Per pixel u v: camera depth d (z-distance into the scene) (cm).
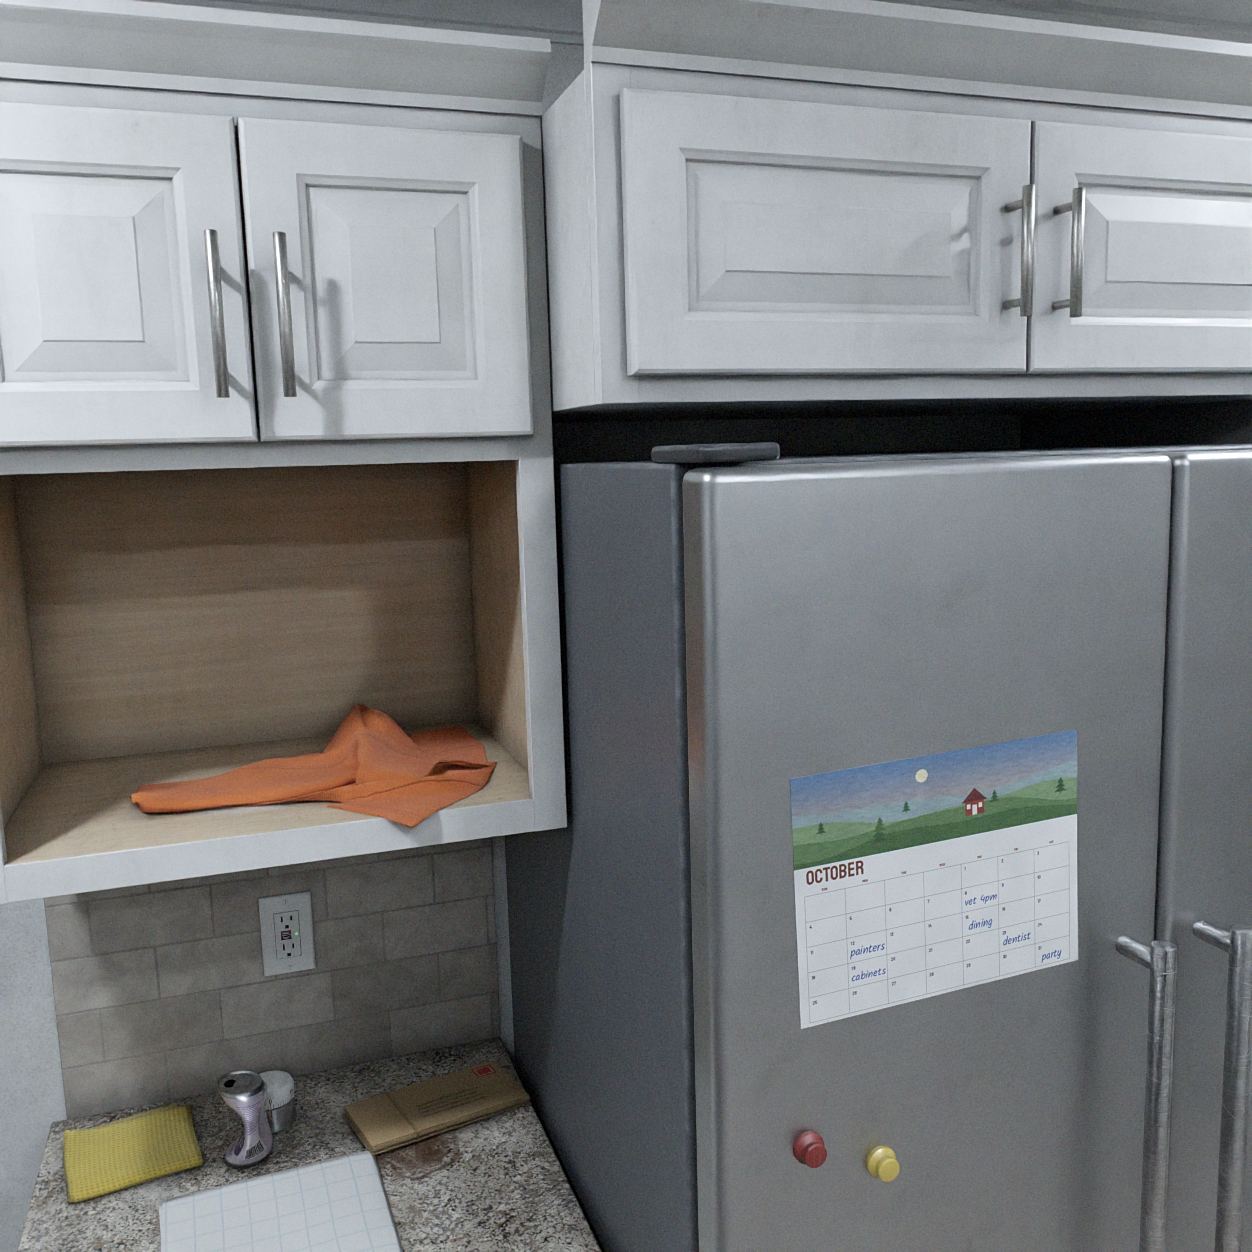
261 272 109.4
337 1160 142.5
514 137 115.7
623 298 106.1
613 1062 121.4
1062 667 99.7
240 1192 136.7
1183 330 125.0
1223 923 109.8
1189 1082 110.9
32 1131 154.5
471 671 165.6
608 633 112.1
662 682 98.5
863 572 92.0
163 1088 158.7
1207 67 120.4
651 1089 109.7
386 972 167.0
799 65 108.3
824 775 93.1
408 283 114.1
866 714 93.8
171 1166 142.3
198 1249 127.0
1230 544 104.2
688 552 90.7
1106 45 114.9
